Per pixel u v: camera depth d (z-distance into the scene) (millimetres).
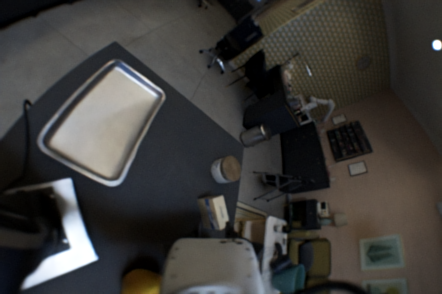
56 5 574
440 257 557
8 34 328
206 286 73
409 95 1542
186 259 118
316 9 1514
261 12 4211
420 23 713
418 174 1193
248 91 2819
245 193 1752
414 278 659
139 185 251
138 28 1249
